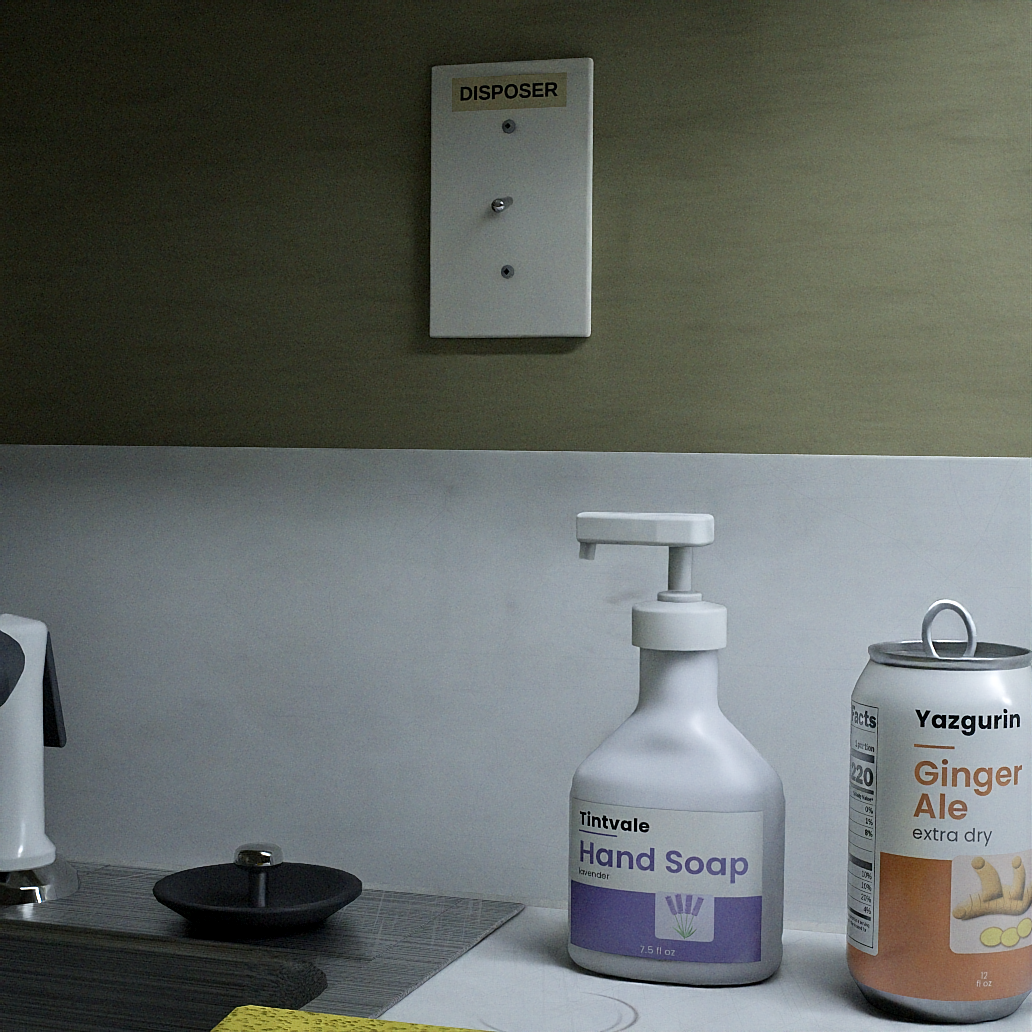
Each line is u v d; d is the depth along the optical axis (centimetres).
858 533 74.0
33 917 74.6
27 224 87.4
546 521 78.0
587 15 78.6
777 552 75.0
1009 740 62.3
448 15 80.5
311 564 81.3
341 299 82.6
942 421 74.7
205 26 84.2
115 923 73.9
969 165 74.0
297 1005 69.3
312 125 82.7
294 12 82.8
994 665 62.6
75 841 85.6
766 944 67.3
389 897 78.6
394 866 80.7
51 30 86.6
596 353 79.1
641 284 78.4
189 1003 71.6
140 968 72.2
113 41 85.6
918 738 62.4
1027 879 63.0
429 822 80.1
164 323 85.4
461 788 79.6
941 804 62.2
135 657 84.2
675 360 78.0
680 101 77.5
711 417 77.7
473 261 80.0
